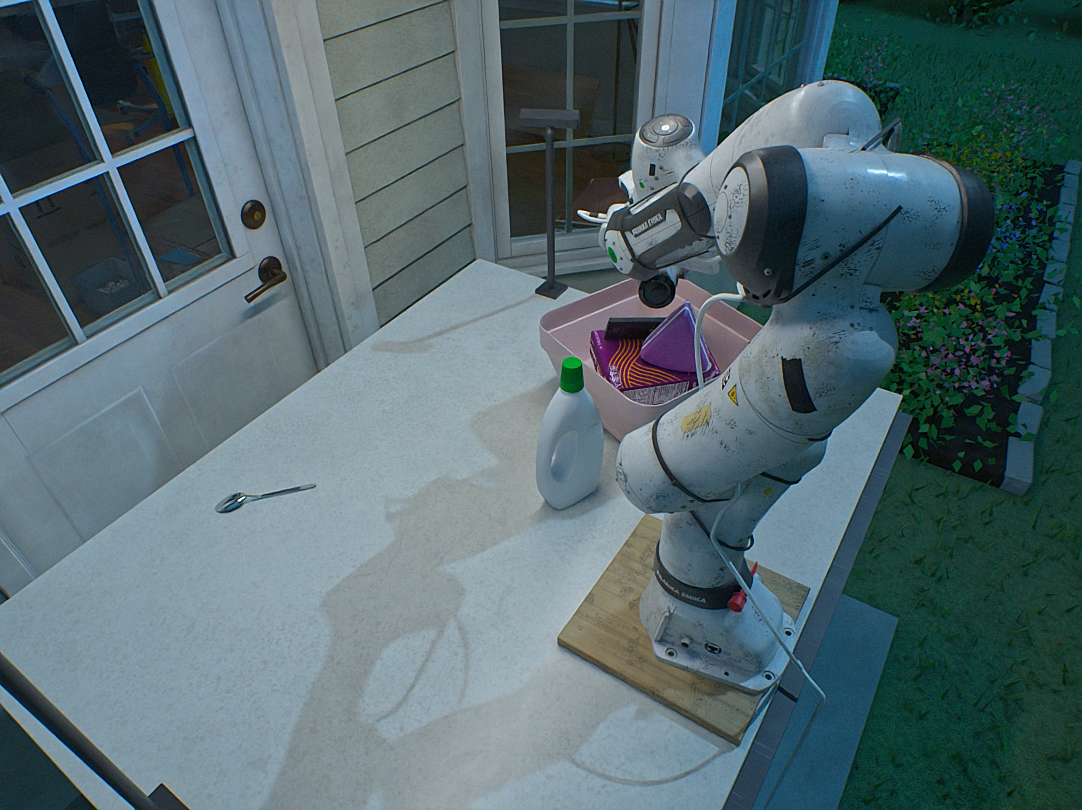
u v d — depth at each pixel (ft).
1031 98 16.961
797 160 1.698
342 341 5.831
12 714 3.209
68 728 2.287
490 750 3.039
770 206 1.683
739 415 2.166
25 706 2.136
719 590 3.008
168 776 2.988
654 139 2.957
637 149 3.041
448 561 3.796
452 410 4.712
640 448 2.536
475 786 2.929
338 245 5.280
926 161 1.800
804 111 1.912
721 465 2.363
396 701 3.218
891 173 1.712
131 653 3.434
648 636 3.357
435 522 4.000
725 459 2.337
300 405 4.802
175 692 3.277
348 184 5.209
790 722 5.845
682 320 3.994
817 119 1.897
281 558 3.844
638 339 4.495
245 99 4.674
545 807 2.859
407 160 5.665
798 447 2.164
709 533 2.809
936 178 1.735
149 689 3.291
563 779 2.939
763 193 1.689
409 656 3.385
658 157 2.976
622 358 4.375
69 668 3.380
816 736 5.749
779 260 1.741
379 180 5.480
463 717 3.153
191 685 3.301
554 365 4.568
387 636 3.469
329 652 3.413
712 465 2.382
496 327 5.412
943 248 1.747
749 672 3.161
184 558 3.862
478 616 3.538
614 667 3.245
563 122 4.804
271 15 4.187
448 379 4.958
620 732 3.079
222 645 3.456
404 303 6.271
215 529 4.010
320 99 4.726
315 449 4.475
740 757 2.979
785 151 1.725
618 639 3.351
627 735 3.068
